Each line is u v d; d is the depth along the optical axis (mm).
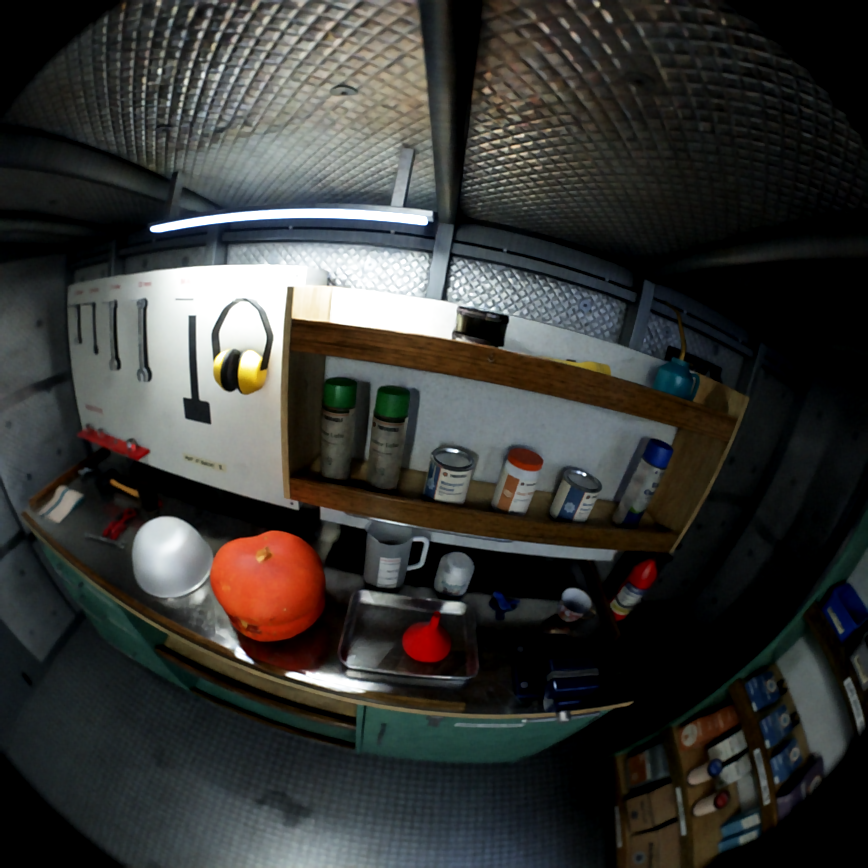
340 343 491
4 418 542
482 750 730
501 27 121
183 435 792
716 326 715
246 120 288
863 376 342
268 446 777
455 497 634
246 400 731
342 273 772
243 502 994
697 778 339
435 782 806
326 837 482
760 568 776
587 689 461
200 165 402
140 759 474
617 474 739
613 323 760
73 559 513
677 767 433
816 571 463
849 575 297
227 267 602
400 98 267
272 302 632
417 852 467
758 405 783
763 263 282
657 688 1070
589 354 632
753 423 810
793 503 690
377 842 500
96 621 771
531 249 715
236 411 745
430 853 465
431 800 721
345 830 534
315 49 161
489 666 621
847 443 446
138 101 148
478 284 762
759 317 561
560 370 479
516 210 569
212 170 434
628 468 730
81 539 604
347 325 479
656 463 584
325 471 646
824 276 213
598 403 494
